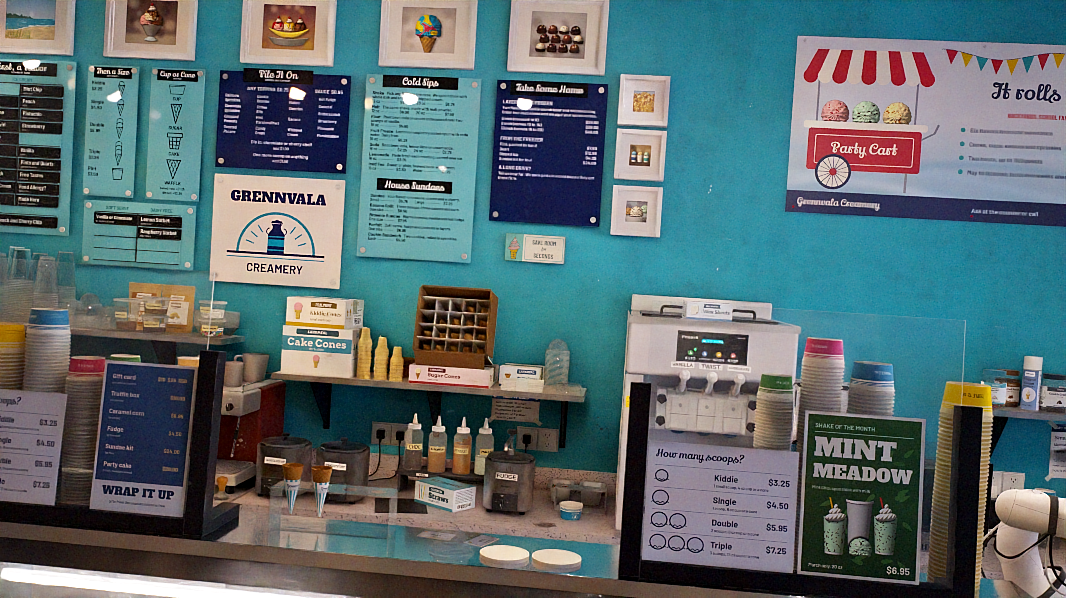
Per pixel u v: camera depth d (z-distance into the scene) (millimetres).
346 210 4070
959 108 3798
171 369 1974
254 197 4084
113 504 1961
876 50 3821
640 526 1846
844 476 1827
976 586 1908
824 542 1821
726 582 1825
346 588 1878
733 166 3899
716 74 3895
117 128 4138
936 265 3827
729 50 3887
